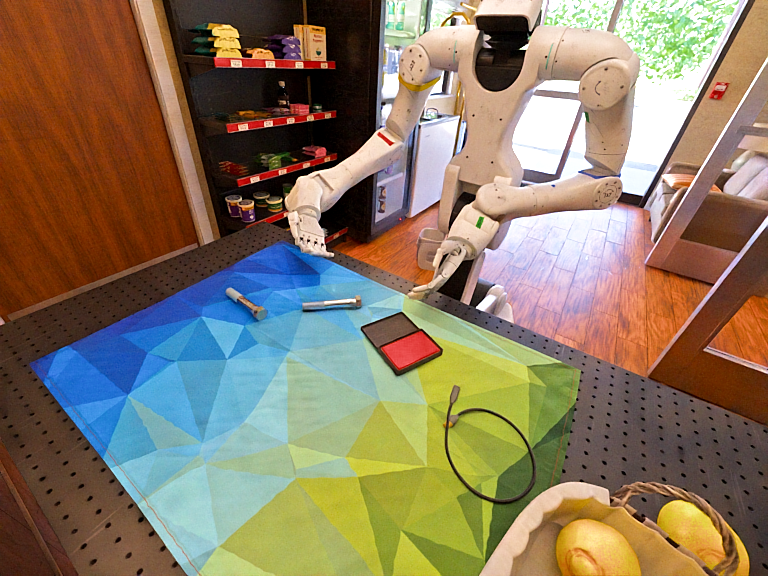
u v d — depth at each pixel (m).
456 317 0.755
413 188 2.898
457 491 0.450
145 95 1.560
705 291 2.368
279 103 1.978
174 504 0.414
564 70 0.702
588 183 0.810
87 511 0.408
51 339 0.633
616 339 1.892
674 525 0.381
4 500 0.579
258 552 0.384
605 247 2.866
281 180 2.315
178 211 1.880
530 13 0.665
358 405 0.551
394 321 0.726
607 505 0.371
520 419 0.547
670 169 3.127
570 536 0.351
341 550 0.384
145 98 1.564
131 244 1.738
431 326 0.725
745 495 0.468
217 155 1.868
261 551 0.385
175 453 0.471
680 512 0.389
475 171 0.934
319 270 0.884
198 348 0.635
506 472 0.475
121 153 1.562
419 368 0.625
